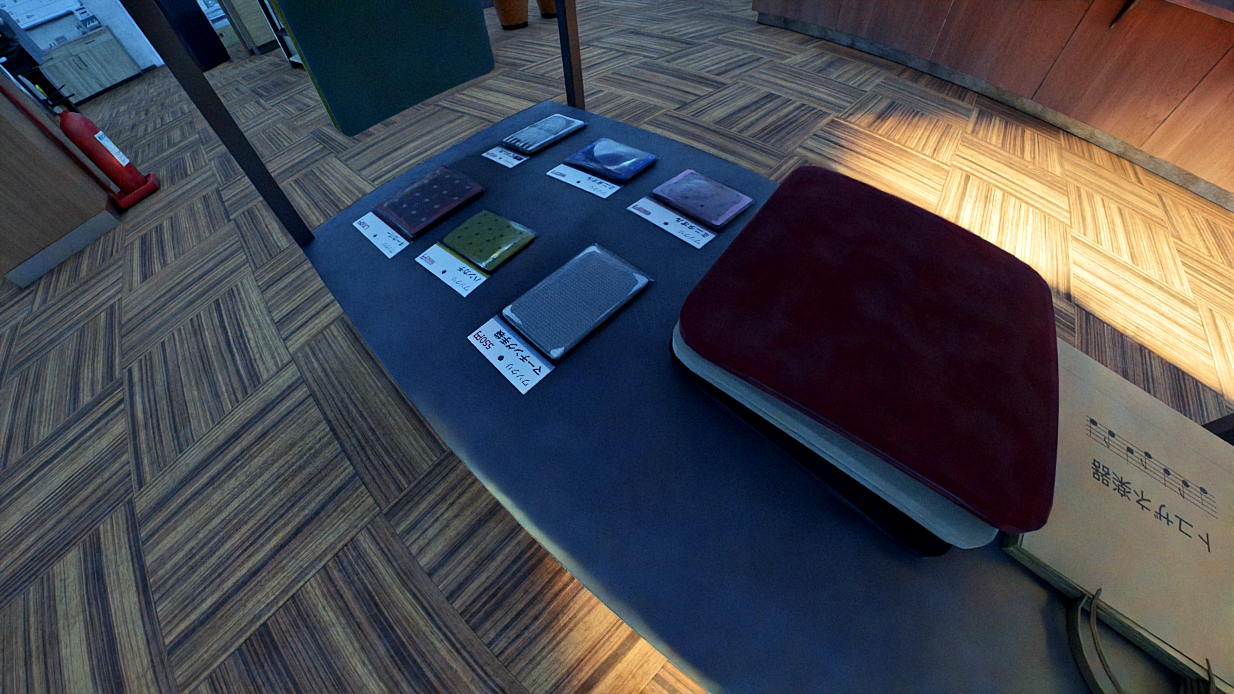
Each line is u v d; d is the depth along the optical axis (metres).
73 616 0.414
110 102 3.270
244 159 0.445
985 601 0.273
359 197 1.056
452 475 0.587
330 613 0.462
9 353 0.783
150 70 4.434
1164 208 1.041
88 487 0.548
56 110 0.940
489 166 0.681
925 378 0.264
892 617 0.277
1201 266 0.842
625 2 2.522
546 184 0.634
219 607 0.451
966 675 0.242
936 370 0.267
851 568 0.305
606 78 1.476
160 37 0.299
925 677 0.247
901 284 0.314
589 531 0.337
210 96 0.371
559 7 0.703
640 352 0.441
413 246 0.562
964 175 1.073
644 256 0.526
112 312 0.855
